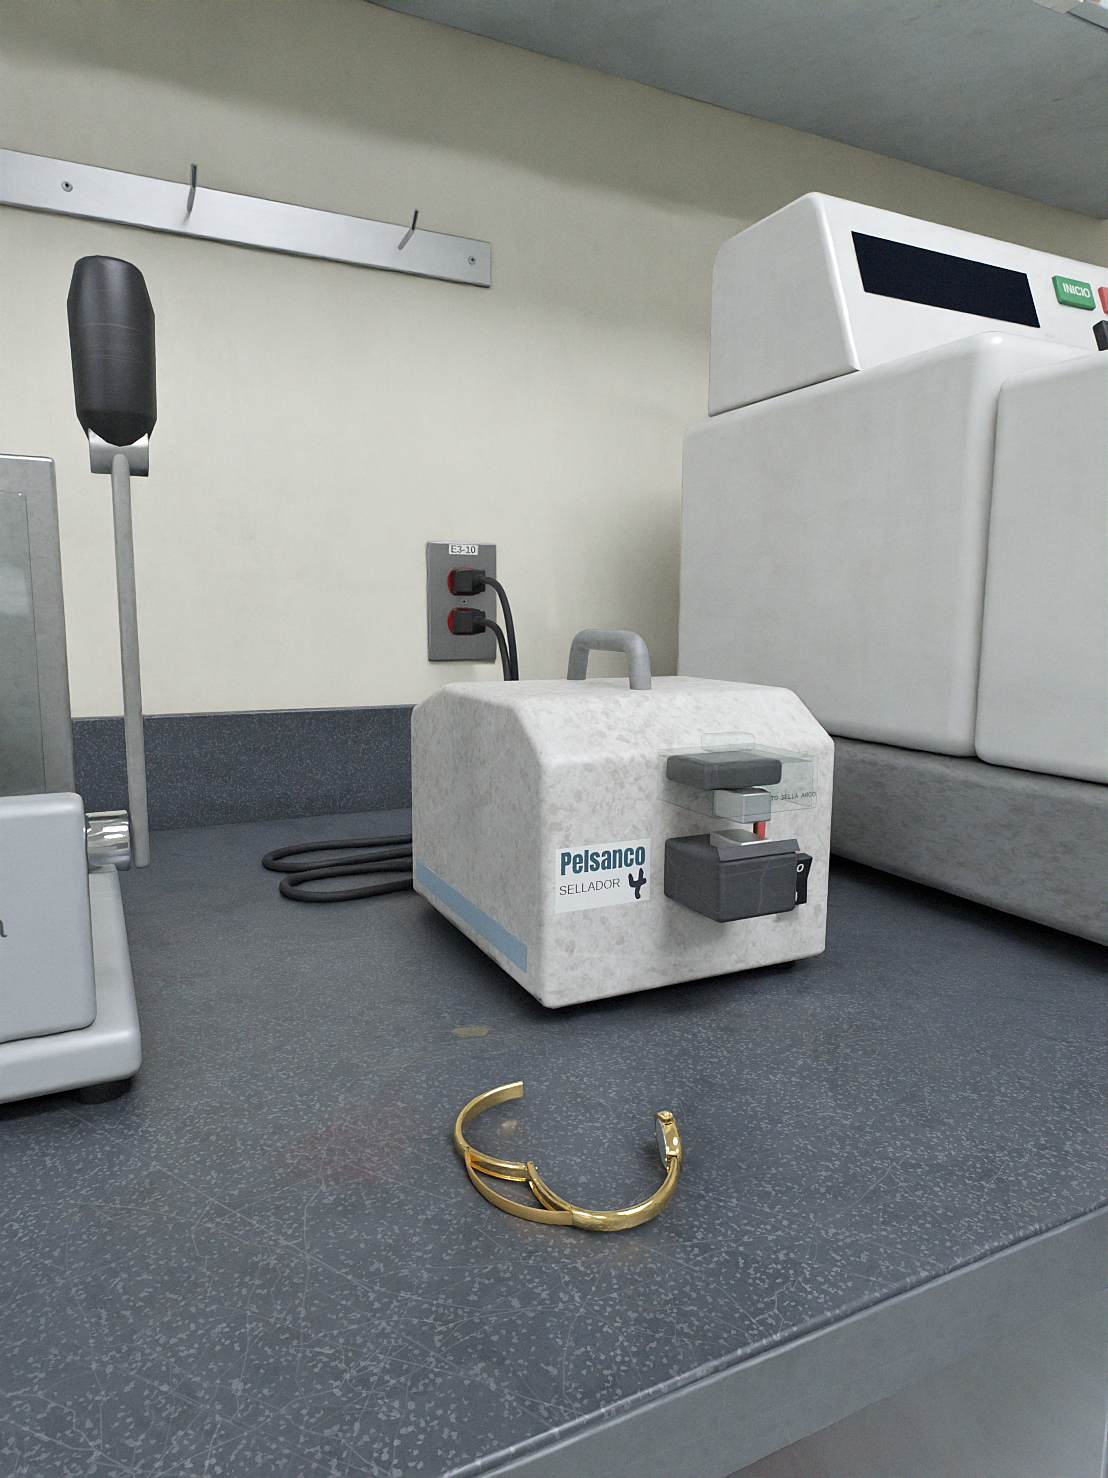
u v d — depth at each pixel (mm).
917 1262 274
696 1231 287
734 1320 251
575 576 968
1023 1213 296
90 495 764
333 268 825
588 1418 221
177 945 527
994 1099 366
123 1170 316
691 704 470
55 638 494
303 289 816
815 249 672
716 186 984
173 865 691
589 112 912
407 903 605
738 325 756
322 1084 374
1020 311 741
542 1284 264
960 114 983
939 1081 379
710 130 973
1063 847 510
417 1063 392
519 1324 249
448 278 865
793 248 693
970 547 557
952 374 560
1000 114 983
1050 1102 364
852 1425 544
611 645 510
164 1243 279
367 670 883
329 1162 321
